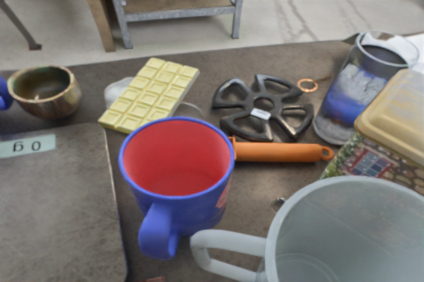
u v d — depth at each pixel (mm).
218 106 385
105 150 325
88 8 1948
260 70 451
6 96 328
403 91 218
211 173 321
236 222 312
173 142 281
